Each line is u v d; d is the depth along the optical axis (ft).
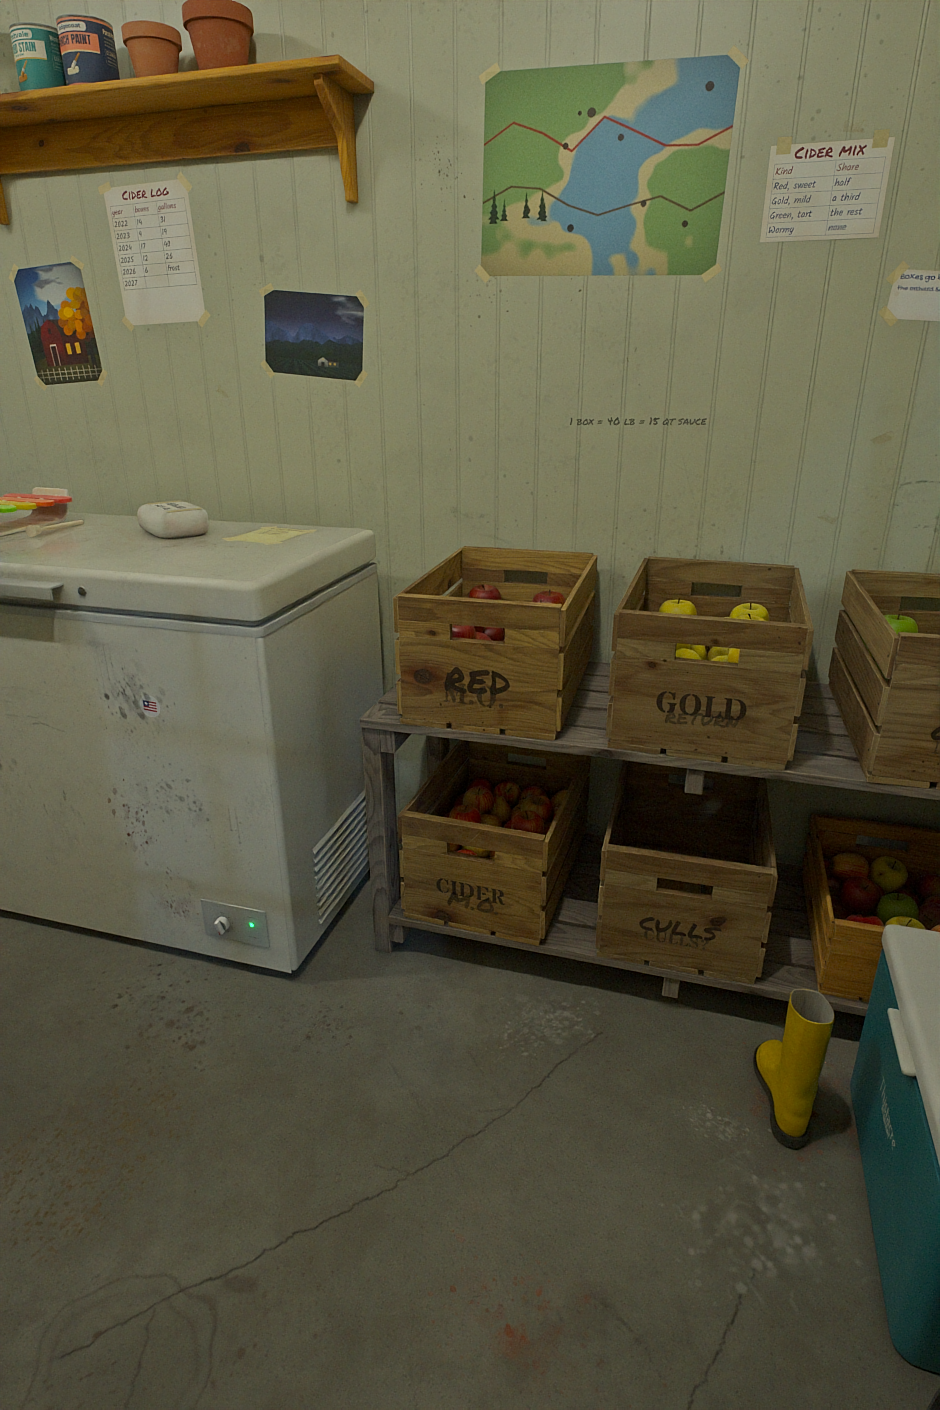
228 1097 4.645
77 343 6.425
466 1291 3.668
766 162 4.718
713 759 4.513
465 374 5.650
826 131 4.586
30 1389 3.322
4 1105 4.599
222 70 4.899
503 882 5.231
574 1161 4.264
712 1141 4.371
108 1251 3.839
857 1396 3.290
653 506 5.610
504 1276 3.728
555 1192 4.105
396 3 4.960
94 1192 4.113
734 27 4.536
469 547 5.928
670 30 4.623
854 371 4.973
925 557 5.236
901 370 4.901
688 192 4.880
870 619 4.502
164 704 4.914
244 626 4.567
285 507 6.427
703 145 4.774
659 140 4.827
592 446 5.581
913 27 4.320
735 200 4.829
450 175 5.221
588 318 5.294
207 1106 4.589
